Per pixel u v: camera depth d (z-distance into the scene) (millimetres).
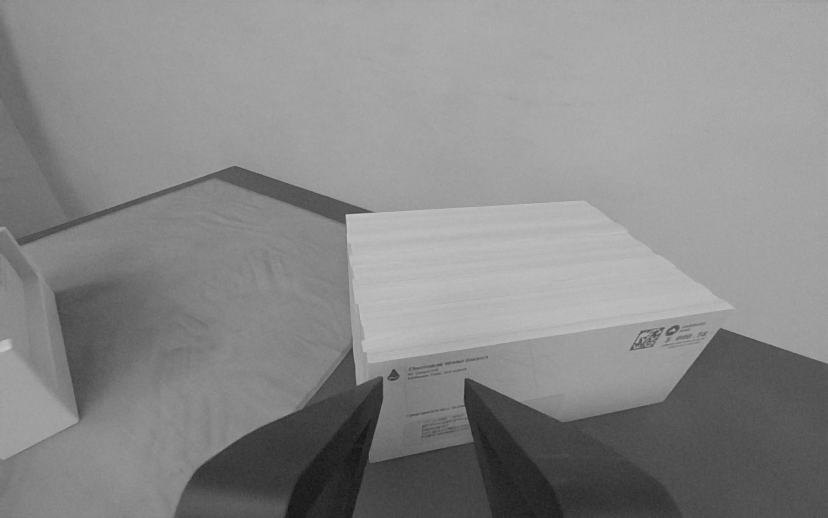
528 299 230
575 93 340
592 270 258
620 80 318
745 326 358
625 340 224
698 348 252
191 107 660
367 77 445
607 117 336
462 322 208
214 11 523
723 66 281
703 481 241
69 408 246
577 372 233
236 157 660
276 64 510
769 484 242
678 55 291
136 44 656
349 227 292
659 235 360
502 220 315
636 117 325
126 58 694
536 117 367
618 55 311
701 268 354
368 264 251
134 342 314
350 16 420
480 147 413
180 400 271
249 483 62
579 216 329
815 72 258
